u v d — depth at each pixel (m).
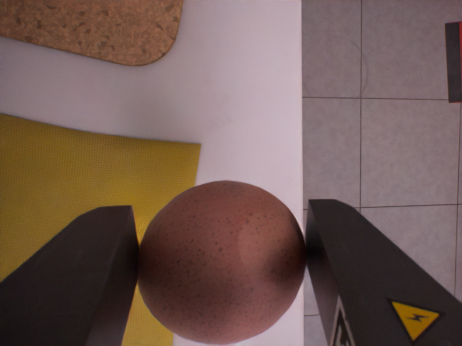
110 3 0.244
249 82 0.268
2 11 0.234
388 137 1.243
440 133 1.273
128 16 0.247
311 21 1.164
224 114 0.267
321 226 0.132
